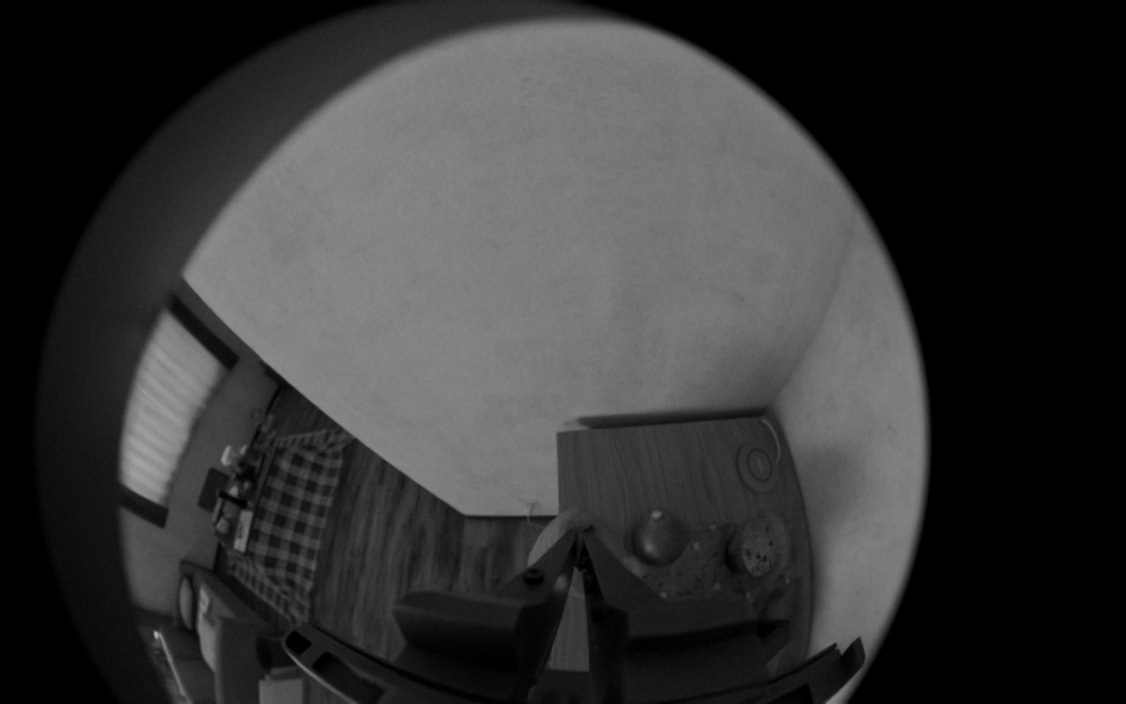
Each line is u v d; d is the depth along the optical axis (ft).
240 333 1.001
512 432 1.688
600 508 1.169
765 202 0.248
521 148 0.406
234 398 7.301
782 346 0.674
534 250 0.690
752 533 0.674
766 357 0.769
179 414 5.019
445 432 1.770
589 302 0.828
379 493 4.941
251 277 0.725
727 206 0.349
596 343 0.989
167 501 4.338
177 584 3.636
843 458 0.407
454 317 0.963
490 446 1.886
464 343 1.080
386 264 0.761
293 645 0.192
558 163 0.430
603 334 0.942
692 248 0.532
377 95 0.239
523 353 1.097
